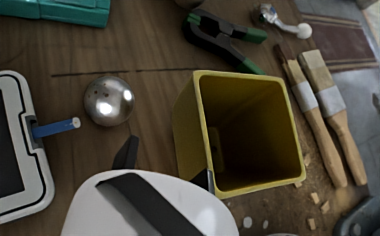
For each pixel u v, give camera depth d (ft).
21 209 0.524
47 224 0.606
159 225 0.226
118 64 0.809
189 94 0.578
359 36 7.980
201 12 0.940
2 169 0.526
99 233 0.227
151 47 0.877
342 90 6.488
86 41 0.784
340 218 1.048
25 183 0.539
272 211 0.903
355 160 1.122
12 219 0.515
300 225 0.941
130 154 0.345
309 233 0.951
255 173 0.766
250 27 1.123
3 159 0.532
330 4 7.712
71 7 0.704
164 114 0.830
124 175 0.278
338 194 1.080
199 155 0.546
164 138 0.807
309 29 1.176
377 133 6.779
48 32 0.738
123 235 0.227
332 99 1.152
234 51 0.952
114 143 0.738
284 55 1.094
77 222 0.243
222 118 0.853
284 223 0.912
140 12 0.899
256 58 1.080
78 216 0.249
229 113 0.837
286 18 1.267
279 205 0.924
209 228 0.274
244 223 0.841
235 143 0.830
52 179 0.598
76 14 0.734
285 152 0.670
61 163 0.662
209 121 0.845
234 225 0.328
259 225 0.865
